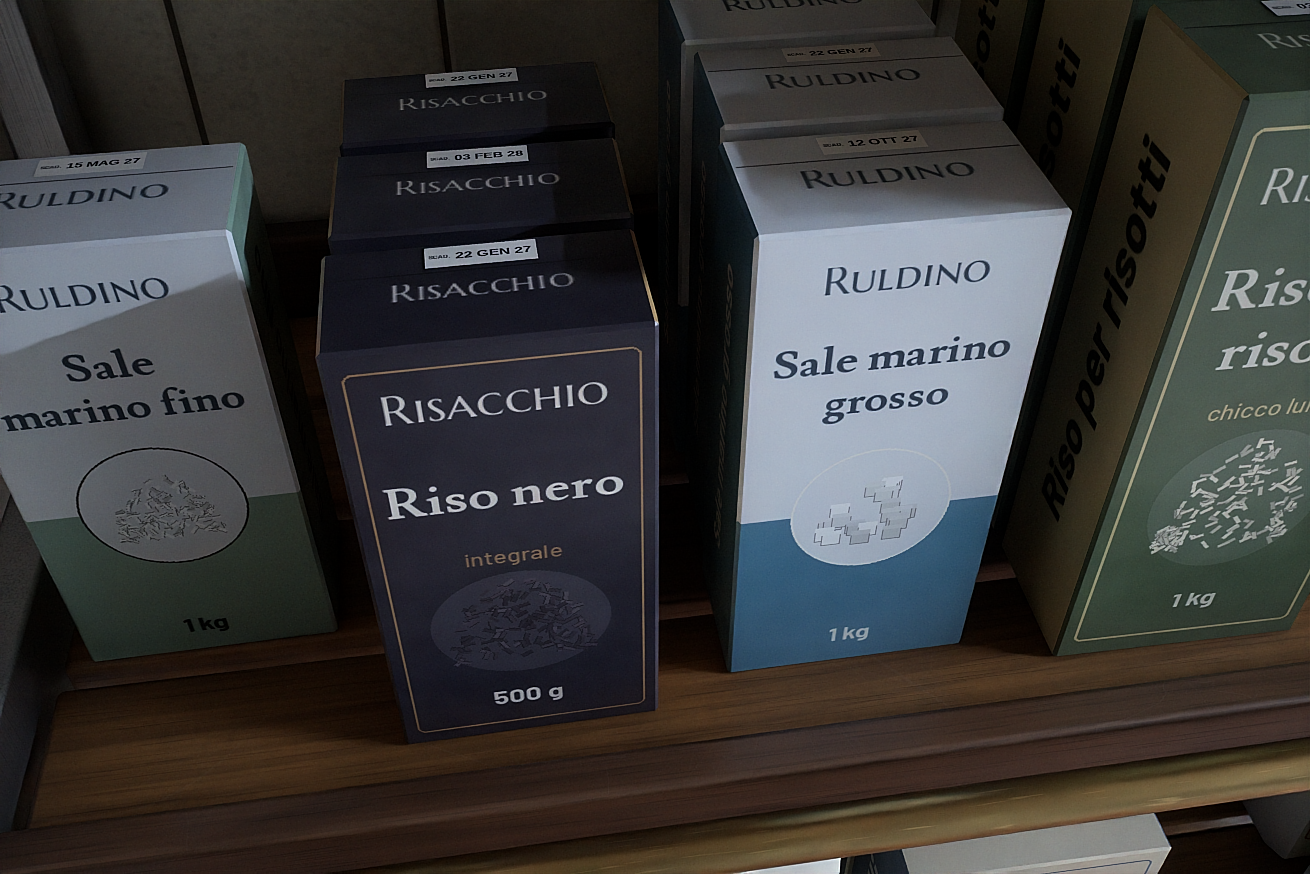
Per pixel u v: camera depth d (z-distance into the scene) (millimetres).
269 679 433
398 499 338
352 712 423
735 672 435
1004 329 347
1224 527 404
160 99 536
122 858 357
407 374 310
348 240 342
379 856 375
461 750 412
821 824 370
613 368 319
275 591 428
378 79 410
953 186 332
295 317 595
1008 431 375
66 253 330
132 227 335
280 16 520
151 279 339
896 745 385
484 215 349
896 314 338
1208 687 402
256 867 369
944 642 442
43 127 504
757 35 401
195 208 342
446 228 345
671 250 469
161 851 359
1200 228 321
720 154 348
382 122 389
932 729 390
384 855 375
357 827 365
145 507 393
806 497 380
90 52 518
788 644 428
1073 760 400
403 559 353
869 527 394
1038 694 429
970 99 369
